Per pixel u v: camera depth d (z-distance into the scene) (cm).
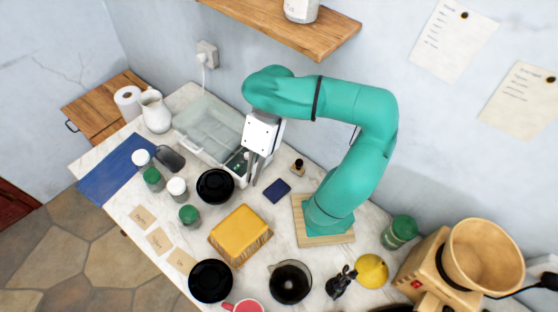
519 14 44.3
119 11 137.8
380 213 100.3
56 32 133.6
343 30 60.4
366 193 52.7
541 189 60.0
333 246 92.6
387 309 78.5
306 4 56.1
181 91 126.7
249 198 100.2
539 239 68.3
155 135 112.3
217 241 83.4
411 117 71.2
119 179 100.0
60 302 150.0
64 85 150.9
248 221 86.9
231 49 100.3
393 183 91.0
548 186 58.7
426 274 69.2
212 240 90.9
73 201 184.0
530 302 84.6
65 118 161.8
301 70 85.5
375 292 85.0
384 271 85.4
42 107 147.6
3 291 151.2
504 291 57.3
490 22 47.2
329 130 94.9
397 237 84.0
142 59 157.3
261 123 65.6
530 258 73.8
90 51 152.4
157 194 98.3
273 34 59.0
